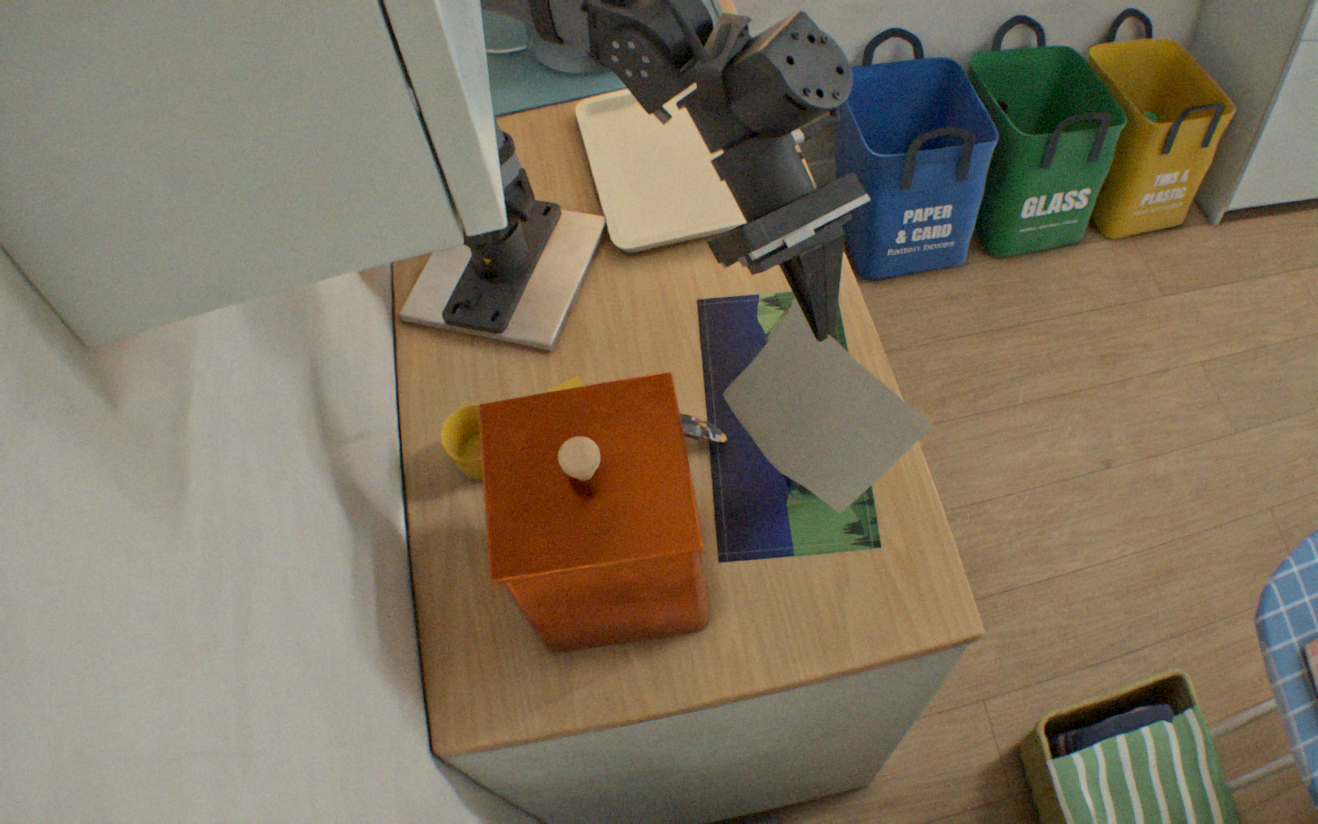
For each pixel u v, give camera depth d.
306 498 0.680
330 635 0.662
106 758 0.339
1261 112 1.790
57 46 0.264
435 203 0.379
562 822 1.289
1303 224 2.117
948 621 0.849
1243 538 1.724
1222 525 1.744
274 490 0.619
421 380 1.033
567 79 1.261
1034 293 2.065
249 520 0.565
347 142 0.341
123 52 0.277
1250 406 1.871
